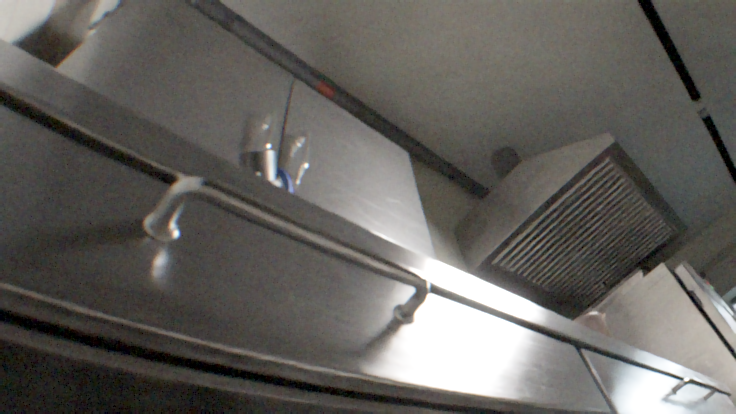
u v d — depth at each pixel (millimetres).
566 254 2153
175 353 131
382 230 887
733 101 3501
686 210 4331
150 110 390
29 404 71
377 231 866
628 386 626
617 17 2373
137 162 132
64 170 88
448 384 297
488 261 1886
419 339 299
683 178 3931
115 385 105
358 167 936
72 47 388
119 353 106
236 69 639
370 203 901
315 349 205
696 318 1552
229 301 164
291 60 1310
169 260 137
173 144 156
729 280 4518
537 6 2052
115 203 114
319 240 209
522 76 2341
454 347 334
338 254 225
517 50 2194
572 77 2541
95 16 428
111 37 325
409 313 297
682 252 4789
